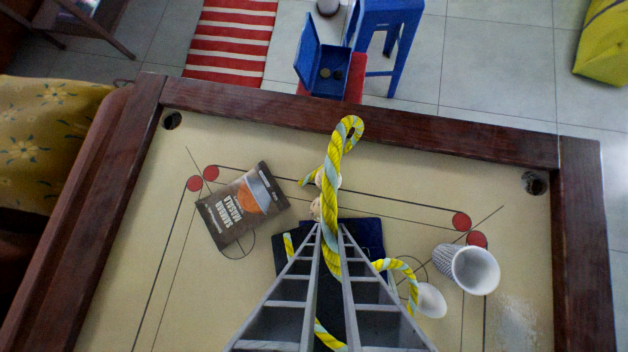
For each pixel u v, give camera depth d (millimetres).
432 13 1164
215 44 1192
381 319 62
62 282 319
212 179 360
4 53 1138
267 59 1157
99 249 328
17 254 468
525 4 1145
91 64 1213
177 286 326
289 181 352
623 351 796
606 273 284
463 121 340
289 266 86
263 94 370
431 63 1098
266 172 347
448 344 291
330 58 615
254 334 60
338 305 260
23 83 507
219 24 1221
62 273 322
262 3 1235
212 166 365
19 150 465
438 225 325
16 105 496
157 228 347
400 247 321
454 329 295
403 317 60
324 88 595
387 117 348
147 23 1255
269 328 65
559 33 1096
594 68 978
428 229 325
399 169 347
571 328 273
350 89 593
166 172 367
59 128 494
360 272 91
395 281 312
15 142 466
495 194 330
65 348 304
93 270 323
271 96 368
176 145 377
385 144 357
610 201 910
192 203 353
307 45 533
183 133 382
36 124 477
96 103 546
